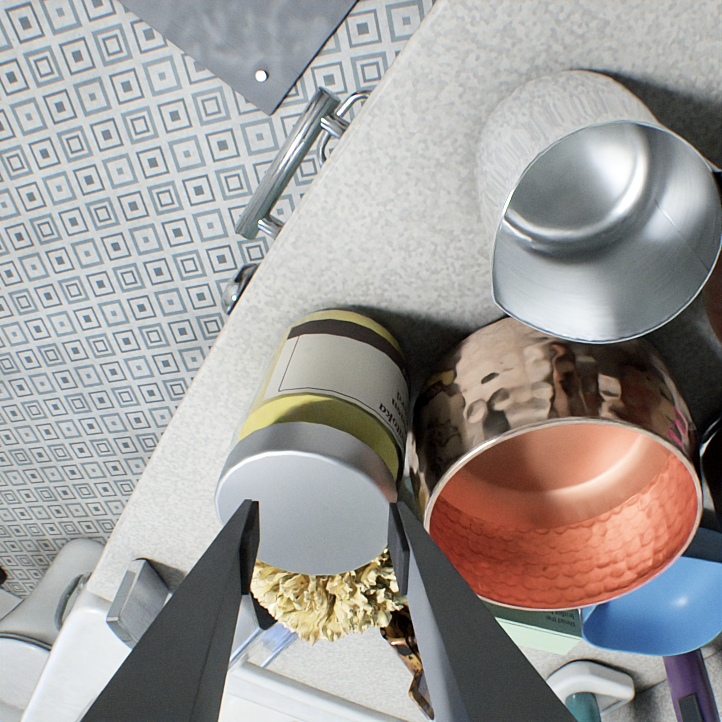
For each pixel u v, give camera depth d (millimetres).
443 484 244
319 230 264
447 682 106
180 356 1298
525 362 243
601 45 209
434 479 248
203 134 995
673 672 413
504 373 245
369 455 221
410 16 866
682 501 283
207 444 347
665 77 214
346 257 272
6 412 1424
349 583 323
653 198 235
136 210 1087
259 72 908
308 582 336
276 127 987
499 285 191
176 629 108
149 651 100
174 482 369
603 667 474
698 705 383
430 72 219
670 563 270
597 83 187
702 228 184
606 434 326
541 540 343
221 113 972
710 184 167
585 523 343
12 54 902
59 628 715
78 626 472
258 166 1032
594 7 200
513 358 247
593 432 326
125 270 1169
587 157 236
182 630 108
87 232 1116
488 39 210
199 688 93
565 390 229
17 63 911
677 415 239
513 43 211
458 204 254
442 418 257
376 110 230
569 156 236
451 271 274
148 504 383
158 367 1319
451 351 279
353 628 344
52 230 1113
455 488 344
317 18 862
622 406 226
